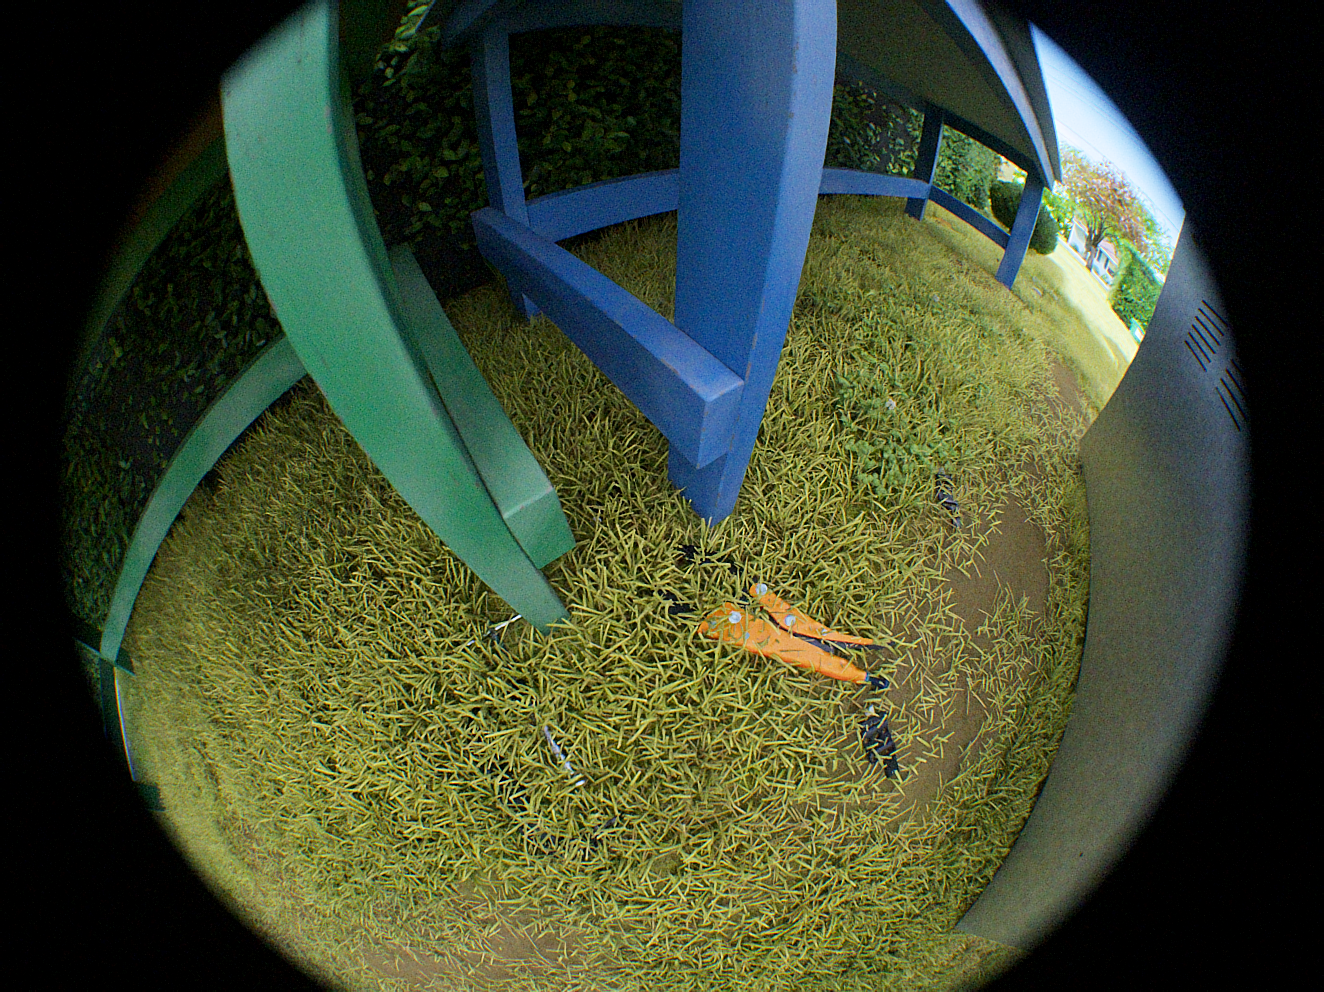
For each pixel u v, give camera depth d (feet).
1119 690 0.535
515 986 0.408
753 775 1.142
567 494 1.708
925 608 1.460
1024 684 1.158
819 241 3.088
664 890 0.866
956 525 1.638
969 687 1.239
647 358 1.076
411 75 0.892
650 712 1.243
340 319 0.323
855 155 3.442
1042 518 1.619
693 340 1.062
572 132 1.969
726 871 0.894
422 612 1.393
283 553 1.433
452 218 2.112
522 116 1.740
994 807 0.813
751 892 0.873
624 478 1.640
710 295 0.906
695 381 0.976
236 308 1.224
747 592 1.471
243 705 0.887
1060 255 9.175
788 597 1.520
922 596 1.489
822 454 1.877
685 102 0.545
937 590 1.498
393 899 0.621
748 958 0.577
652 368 1.083
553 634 1.449
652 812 1.037
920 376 2.071
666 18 1.064
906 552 1.533
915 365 2.040
